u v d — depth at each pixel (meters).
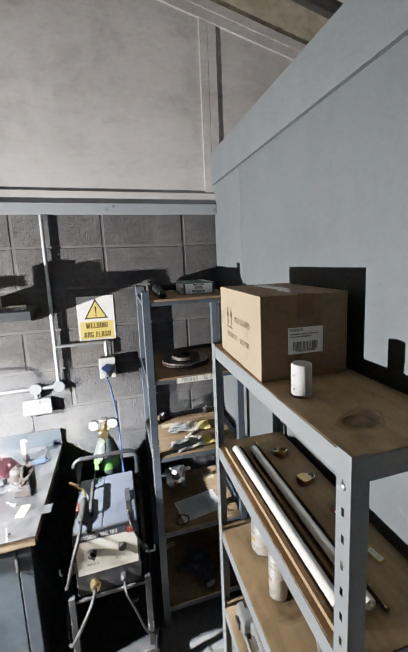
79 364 1.952
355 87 0.843
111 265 1.929
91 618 1.680
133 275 1.972
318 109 0.994
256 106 1.355
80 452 2.021
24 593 1.345
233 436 1.810
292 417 0.691
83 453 2.026
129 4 1.790
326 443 0.579
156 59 1.862
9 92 1.688
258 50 2.017
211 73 1.946
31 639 1.378
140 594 1.792
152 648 1.540
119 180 1.889
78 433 2.001
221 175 1.839
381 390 0.774
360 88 0.827
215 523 1.779
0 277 1.779
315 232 1.058
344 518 0.543
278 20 2.018
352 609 0.556
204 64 1.929
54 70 1.731
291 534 0.841
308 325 0.866
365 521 0.539
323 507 0.957
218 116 1.990
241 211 1.642
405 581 0.733
